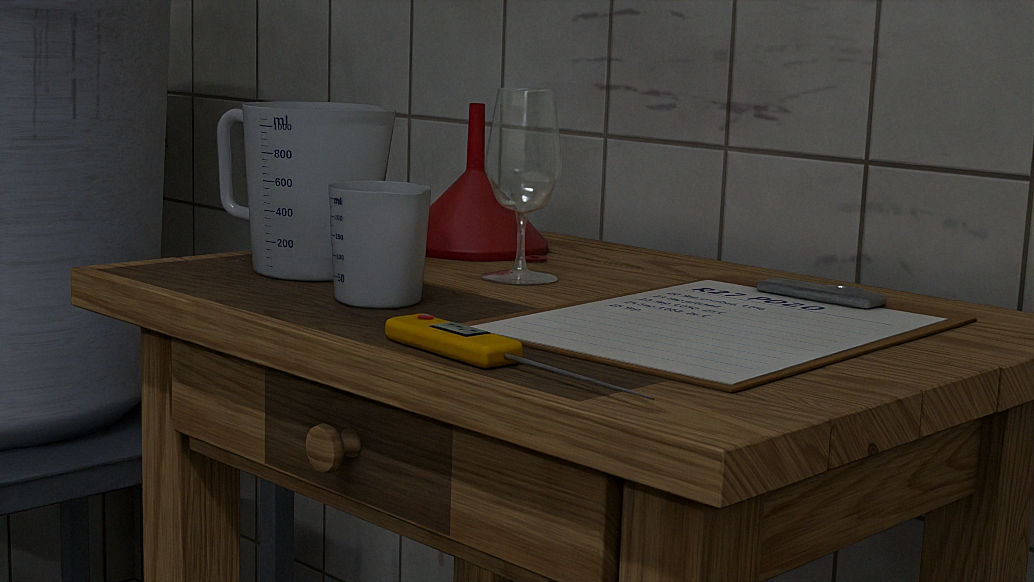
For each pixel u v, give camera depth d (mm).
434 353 899
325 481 1001
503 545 879
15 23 1359
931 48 1186
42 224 1415
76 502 1963
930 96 1191
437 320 925
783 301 1103
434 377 862
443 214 1297
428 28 1614
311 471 1011
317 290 1104
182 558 1170
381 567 1776
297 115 1102
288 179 1115
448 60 1596
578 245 1383
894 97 1214
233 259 1234
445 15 1592
